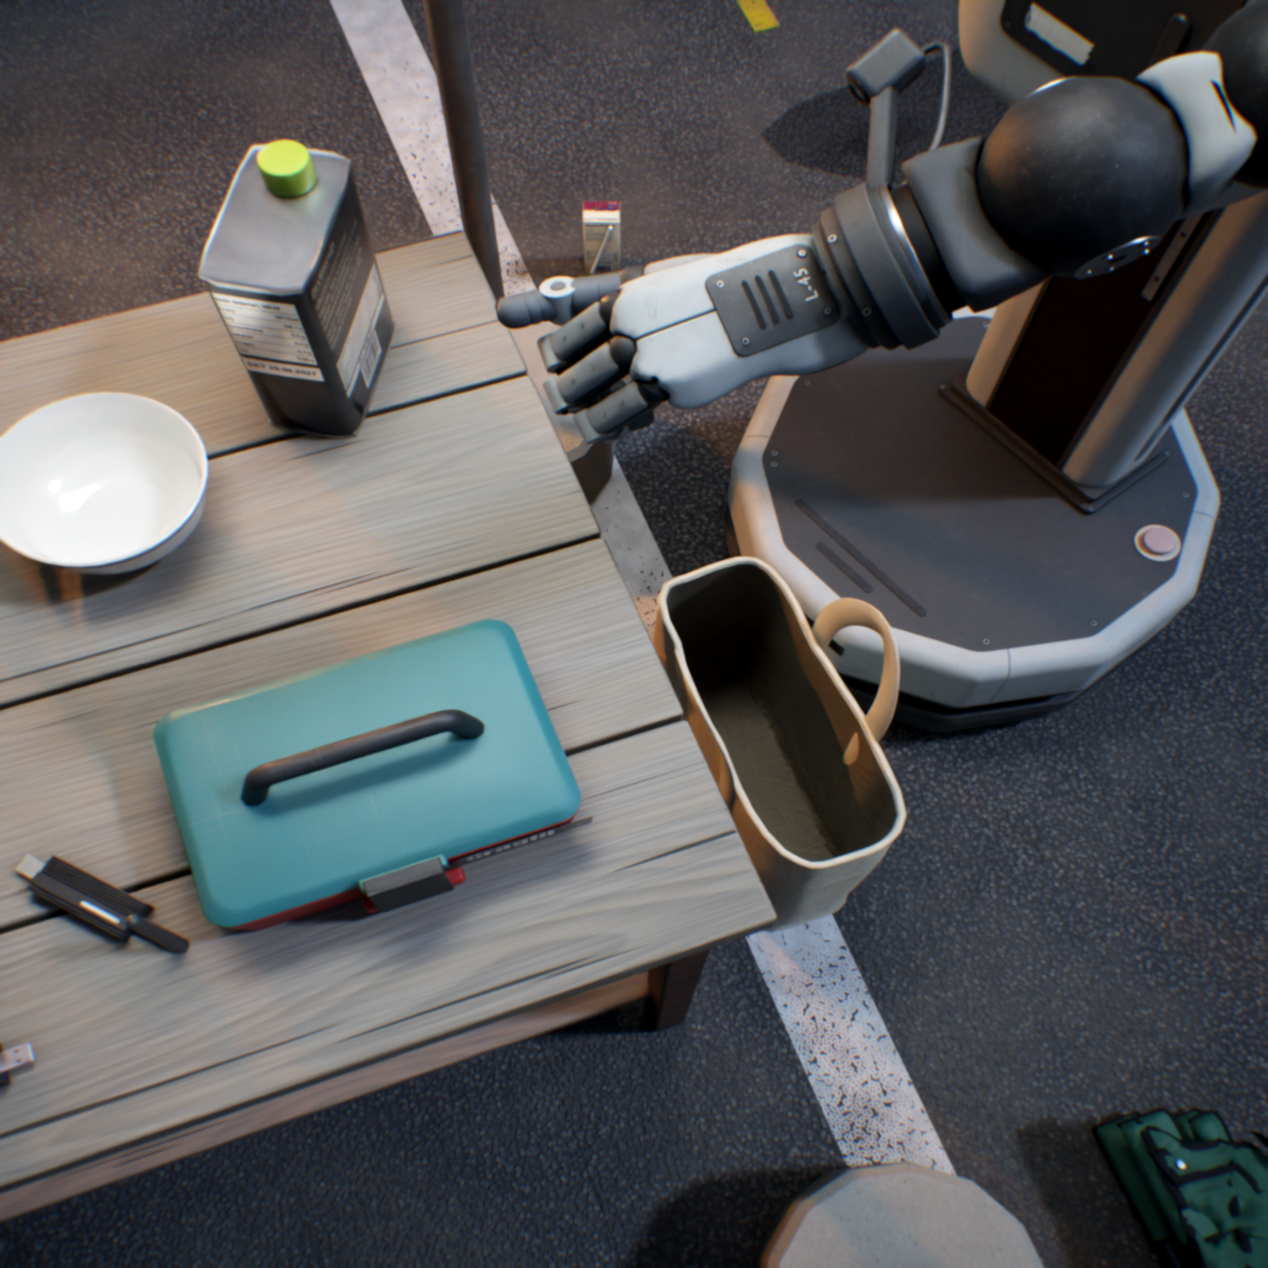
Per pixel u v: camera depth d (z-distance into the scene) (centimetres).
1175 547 148.0
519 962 81.9
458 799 79.7
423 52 209.3
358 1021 80.2
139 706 88.2
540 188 198.9
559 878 84.0
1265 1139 135.8
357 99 205.2
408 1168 143.3
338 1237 140.4
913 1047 149.4
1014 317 138.5
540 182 199.4
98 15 211.1
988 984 152.4
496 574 92.7
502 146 202.0
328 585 92.1
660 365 49.7
